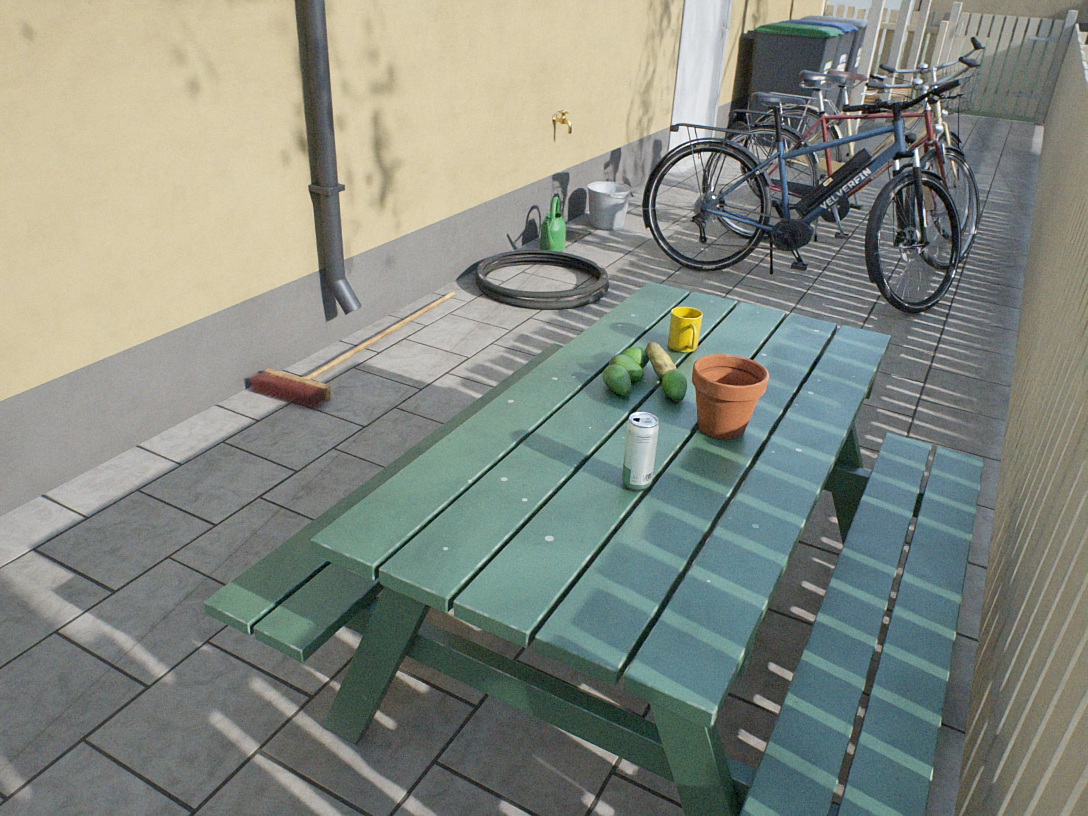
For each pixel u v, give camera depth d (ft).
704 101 23.970
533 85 15.452
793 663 7.233
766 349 7.184
